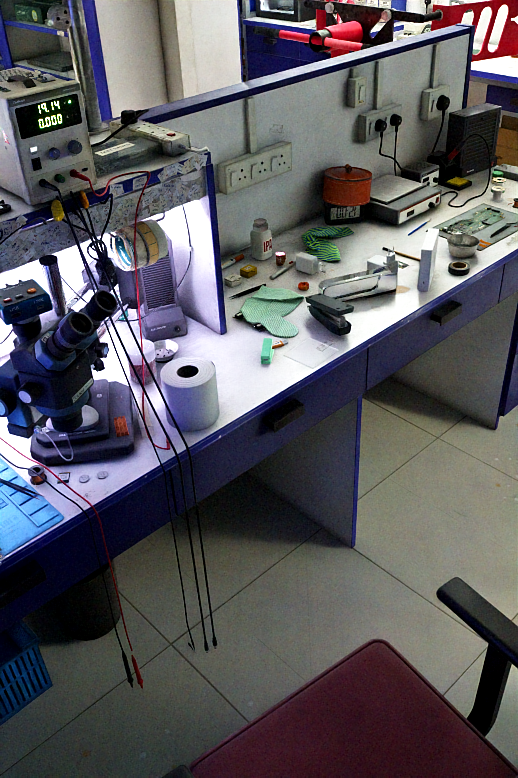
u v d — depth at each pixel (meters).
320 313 1.808
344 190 2.214
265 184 2.160
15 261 1.355
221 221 2.100
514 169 2.569
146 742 1.763
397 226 2.285
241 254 2.142
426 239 1.922
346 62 2.184
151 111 1.839
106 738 1.775
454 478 2.452
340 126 2.280
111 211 1.432
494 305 2.182
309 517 2.329
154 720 1.808
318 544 2.248
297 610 2.055
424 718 1.264
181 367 1.508
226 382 1.649
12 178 1.358
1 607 1.257
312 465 2.186
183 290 1.853
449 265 2.019
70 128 1.329
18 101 1.244
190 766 1.232
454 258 2.090
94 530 1.389
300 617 2.035
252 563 2.200
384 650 1.385
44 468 1.442
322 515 2.266
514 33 3.073
